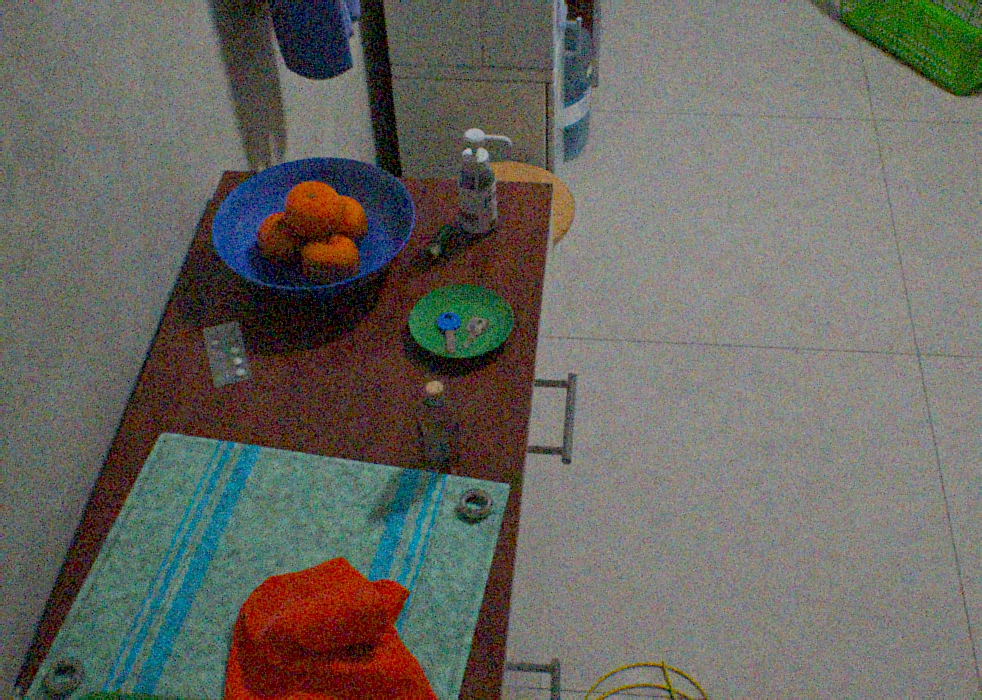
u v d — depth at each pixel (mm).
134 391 1317
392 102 2734
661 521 2254
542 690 2025
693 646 2076
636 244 2779
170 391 1264
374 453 1203
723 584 2159
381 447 1208
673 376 2500
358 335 1314
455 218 1444
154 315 1364
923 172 2936
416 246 1411
